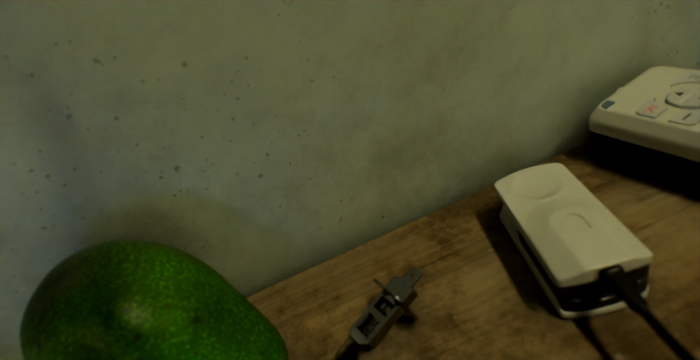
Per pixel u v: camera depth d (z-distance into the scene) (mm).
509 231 189
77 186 175
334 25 170
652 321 117
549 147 230
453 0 177
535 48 198
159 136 174
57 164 169
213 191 192
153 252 153
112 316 132
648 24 207
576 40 201
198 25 157
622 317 146
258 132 184
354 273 206
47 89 155
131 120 168
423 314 174
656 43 214
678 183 178
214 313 147
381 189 215
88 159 171
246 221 204
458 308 171
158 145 175
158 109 168
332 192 208
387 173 211
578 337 145
